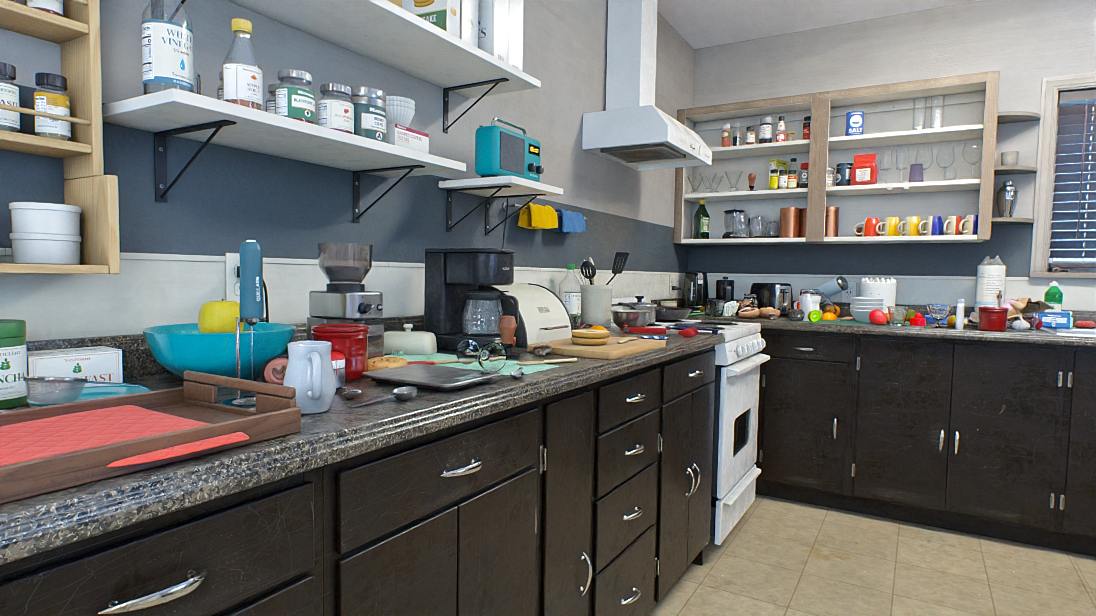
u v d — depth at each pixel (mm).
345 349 1190
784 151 3577
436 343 1643
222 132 1195
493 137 1825
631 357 1652
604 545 1599
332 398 941
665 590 2020
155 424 763
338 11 1361
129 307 1183
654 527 1907
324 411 931
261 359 1112
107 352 1040
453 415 1013
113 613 605
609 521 1619
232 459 697
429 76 1800
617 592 1685
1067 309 3036
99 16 1026
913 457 2862
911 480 2870
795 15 3382
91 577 596
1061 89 3016
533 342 1832
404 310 1814
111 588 611
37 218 964
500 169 1842
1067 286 3032
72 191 1068
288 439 778
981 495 2738
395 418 912
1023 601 2235
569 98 2585
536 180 2017
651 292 3467
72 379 869
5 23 979
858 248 3489
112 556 611
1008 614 2146
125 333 1179
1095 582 2387
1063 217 3074
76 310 1109
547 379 1281
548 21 2418
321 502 837
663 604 2173
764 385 3191
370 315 1355
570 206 2633
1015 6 3092
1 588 537
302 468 766
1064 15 3000
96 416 797
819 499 3148
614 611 1673
